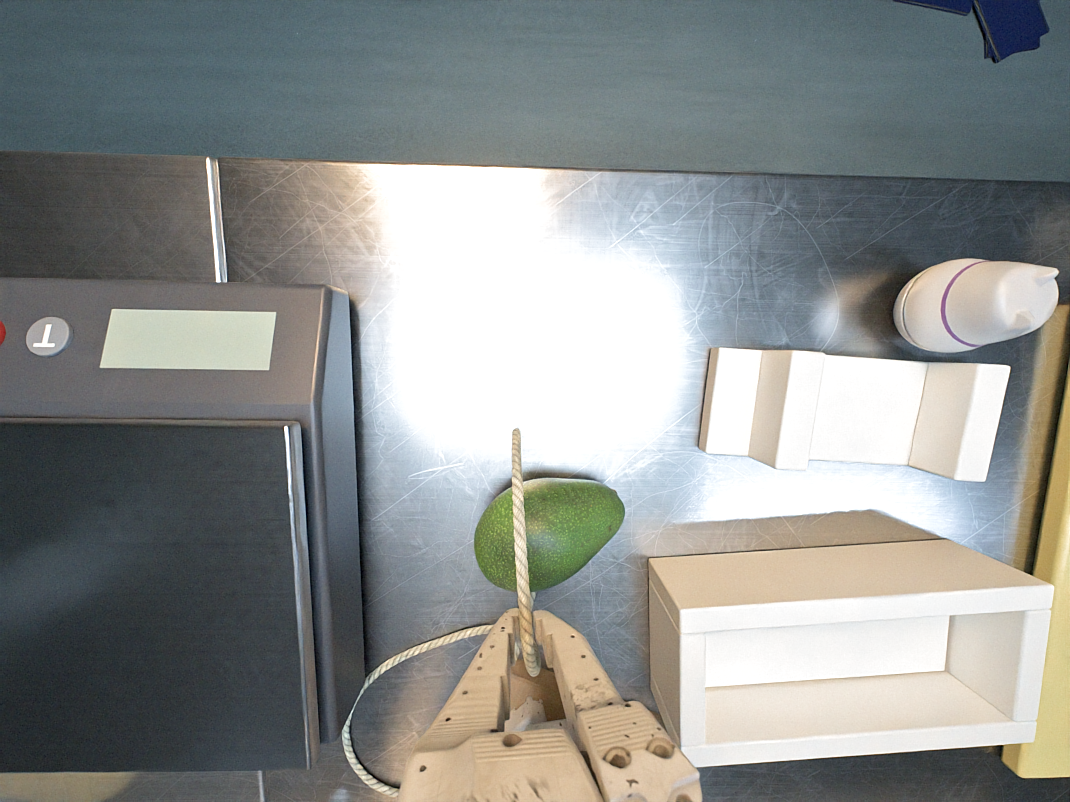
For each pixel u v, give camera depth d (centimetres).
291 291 20.8
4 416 19.4
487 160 102.2
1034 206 24.3
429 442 25.2
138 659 19.7
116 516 18.7
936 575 23.0
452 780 9.0
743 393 24.1
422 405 24.9
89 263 23.3
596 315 24.5
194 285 20.7
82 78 97.4
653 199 23.6
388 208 23.3
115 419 18.7
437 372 24.7
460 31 98.2
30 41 96.1
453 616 26.8
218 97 98.7
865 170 104.9
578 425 25.3
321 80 98.8
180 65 97.6
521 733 9.7
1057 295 19.1
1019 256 24.6
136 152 99.9
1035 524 27.0
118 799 28.0
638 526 26.3
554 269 24.0
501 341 24.5
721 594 22.3
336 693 22.3
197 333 20.2
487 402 25.0
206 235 23.3
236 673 19.9
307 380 20.0
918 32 100.9
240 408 19.7
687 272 24.3
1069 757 27.8
